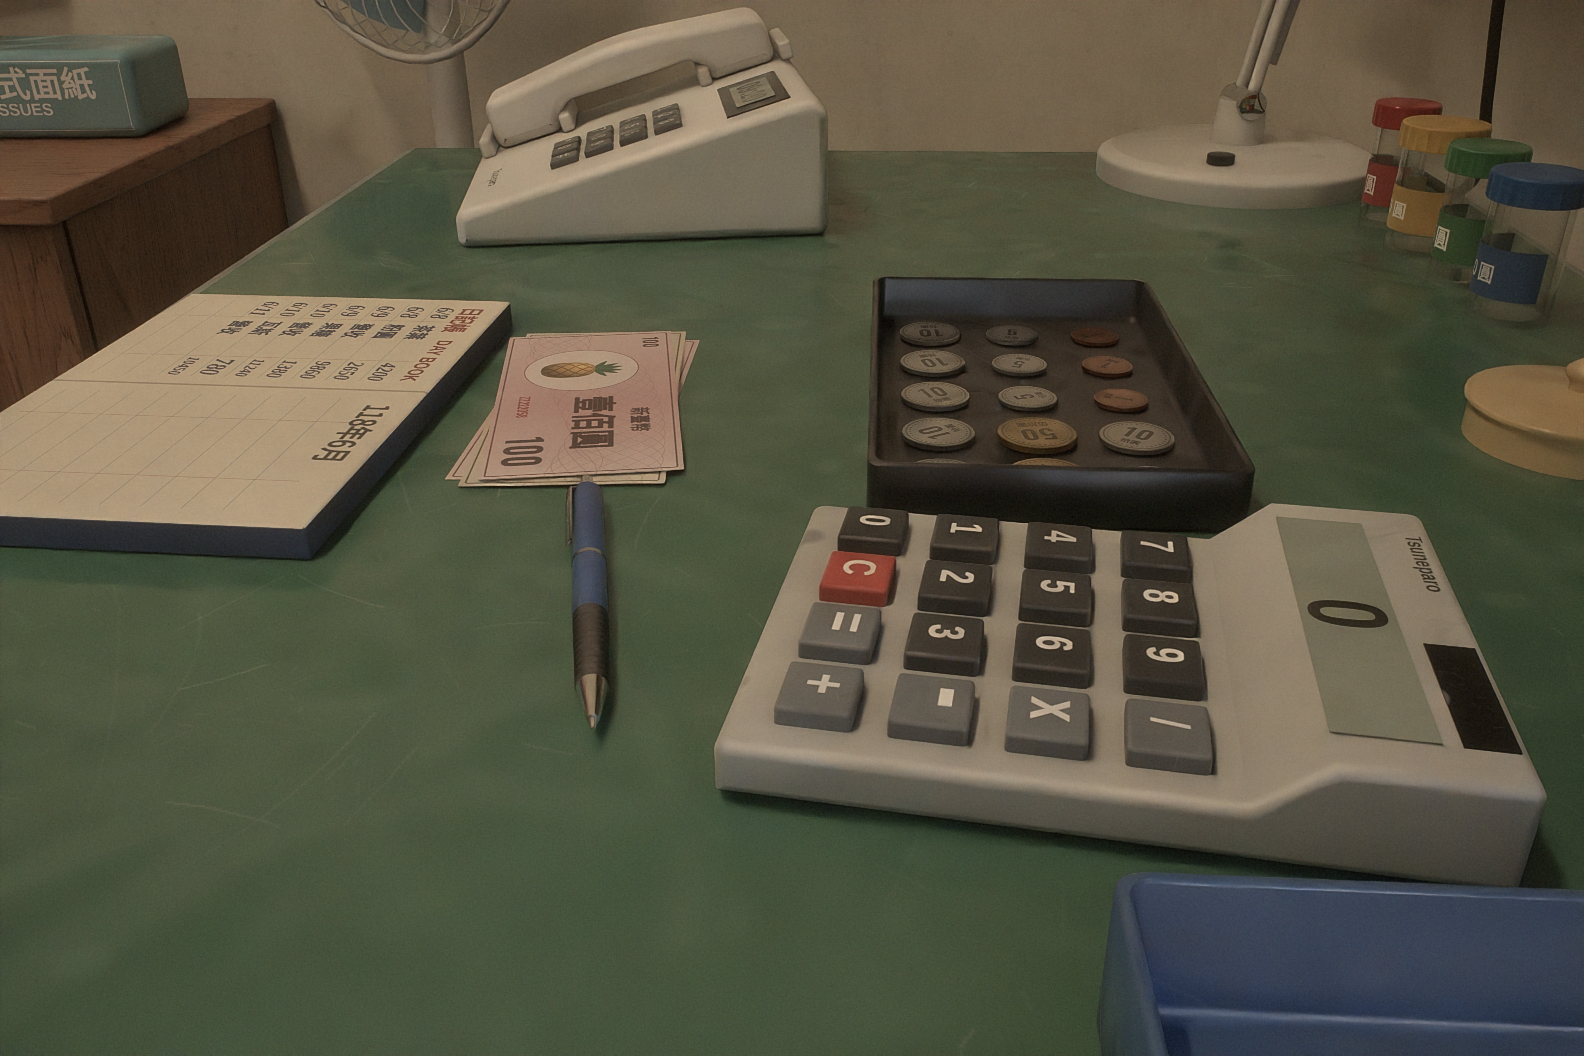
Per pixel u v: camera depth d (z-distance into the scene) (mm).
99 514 412
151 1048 245
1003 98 1322
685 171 709
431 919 274
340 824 300
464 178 864
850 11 1295
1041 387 524
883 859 289
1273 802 275
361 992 257
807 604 351
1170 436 474
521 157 790
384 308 590
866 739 299
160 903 279
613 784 312
